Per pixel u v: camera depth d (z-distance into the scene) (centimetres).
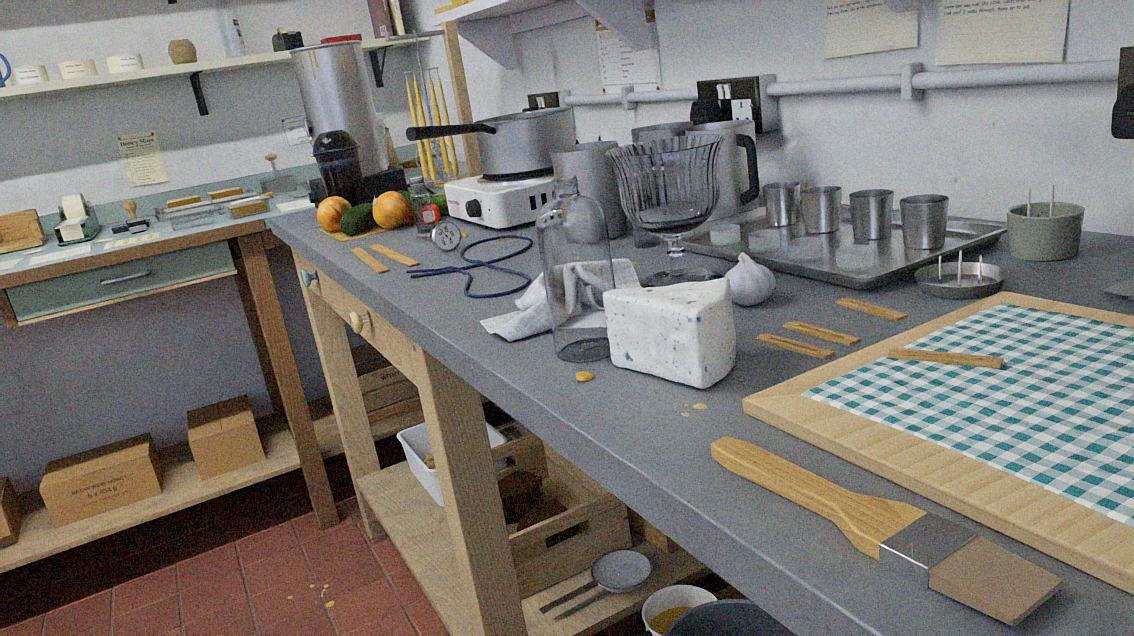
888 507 41.3
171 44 215.5
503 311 88.7
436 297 98.6
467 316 88.9
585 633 138.4
